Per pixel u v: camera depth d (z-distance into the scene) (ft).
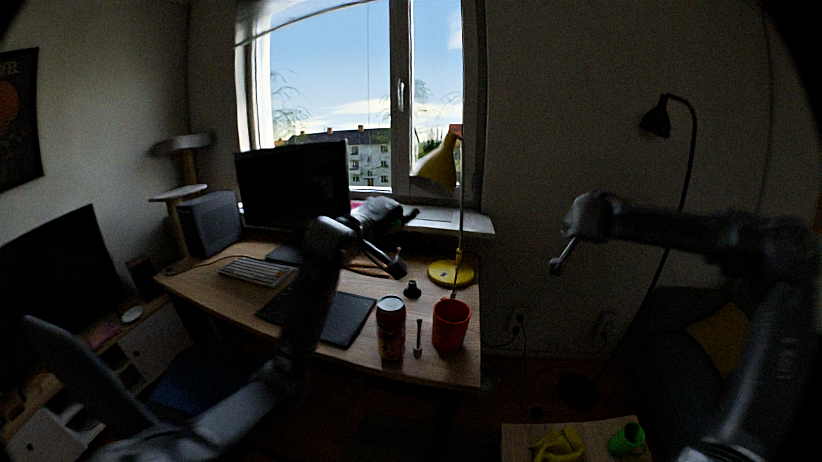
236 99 3.578
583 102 2.257
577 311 3.399
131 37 1.975
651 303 2.589
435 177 1.706
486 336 4.113
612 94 2.053
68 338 0.441
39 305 1.042
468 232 2.718
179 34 2.975
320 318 1.204
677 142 1.862
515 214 3.147
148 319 2.748
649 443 1.692
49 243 1.286
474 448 2.575
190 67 3.519
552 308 3.521
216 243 3.047
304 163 2.488
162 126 3.468
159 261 3.895
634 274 2.829
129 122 2.694
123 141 2.682
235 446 0.575
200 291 2.207
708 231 0.422
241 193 2.931
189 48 3.322
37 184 1.122
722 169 1.559
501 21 2.146
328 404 3.340
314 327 1.178
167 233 4.068
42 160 1.136
